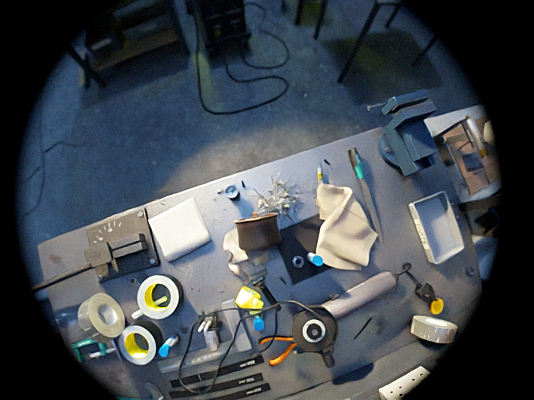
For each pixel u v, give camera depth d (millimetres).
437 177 674
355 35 1773
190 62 1727
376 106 632
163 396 565
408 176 675
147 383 565
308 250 634
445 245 631
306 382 573
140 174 1565
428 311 601
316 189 669
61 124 1652
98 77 1596
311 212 658
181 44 1610
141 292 563
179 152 1591
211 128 1621
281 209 621
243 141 1601
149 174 1565
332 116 1631
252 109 1645
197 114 1642
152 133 1620
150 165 1576
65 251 641
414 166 595
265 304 614
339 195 660
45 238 1487
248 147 1593
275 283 624
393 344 587
